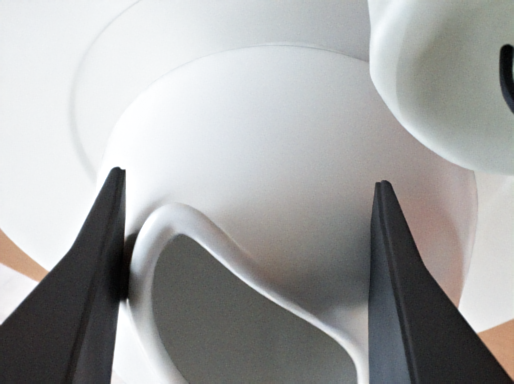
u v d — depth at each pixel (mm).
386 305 261
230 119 302
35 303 245
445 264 309
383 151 303
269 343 373
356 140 301
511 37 209
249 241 261
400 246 263
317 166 291
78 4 330
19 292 2094
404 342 242
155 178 296
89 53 348
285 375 363
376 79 214
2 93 354
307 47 321
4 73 348
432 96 216
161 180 294
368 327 283
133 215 291
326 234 279
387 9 202
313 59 315
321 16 336
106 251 259
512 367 460
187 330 365
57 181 381
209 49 350
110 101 363
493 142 218
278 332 376
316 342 372
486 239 383
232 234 257
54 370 231
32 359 233
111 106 365
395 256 261
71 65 349
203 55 352
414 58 208
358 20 336
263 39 346
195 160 294
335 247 279
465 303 401
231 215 266
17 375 230
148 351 301
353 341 293
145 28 342
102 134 372
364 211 289
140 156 309
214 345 366
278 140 295
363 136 302
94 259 256
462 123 218
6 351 234
